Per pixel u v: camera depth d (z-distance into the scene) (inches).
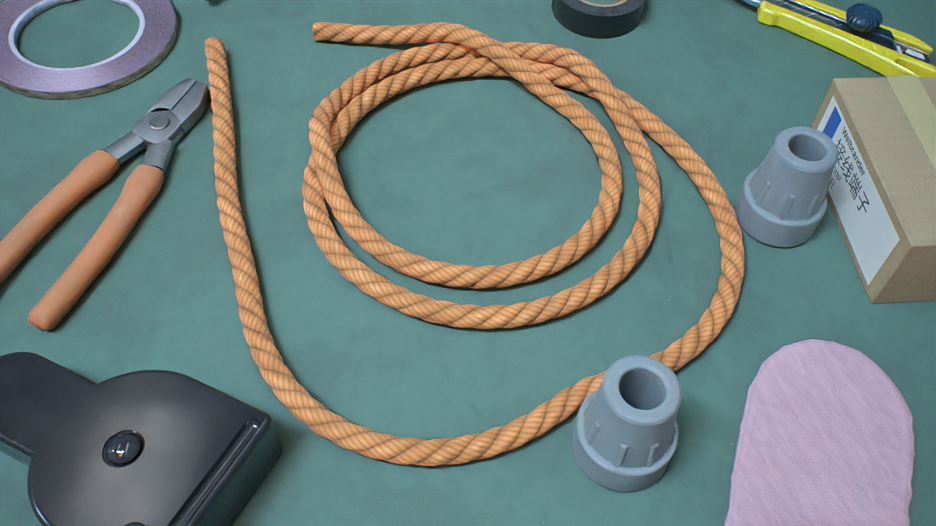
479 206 18.64
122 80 20.30
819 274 17.90
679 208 18.85
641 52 22.04
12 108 19.84
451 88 20.90
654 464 14.26
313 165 18.48
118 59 20.65
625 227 18.45
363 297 17.06
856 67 22.04
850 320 17.22
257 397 15.62
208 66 20.44
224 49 21.07
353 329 16.59
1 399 14.28
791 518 14.41
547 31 22.40
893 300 17.42
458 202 18.68
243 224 17.65
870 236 17.34
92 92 20.11
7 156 18.93
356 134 19.81
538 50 20.81
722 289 16.96
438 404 15.69
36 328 16.30
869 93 18.46
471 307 16.42
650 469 14.20
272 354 15.62
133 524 12.68
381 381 15.93
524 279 17.10
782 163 16.92
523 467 15.01
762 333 16.94
